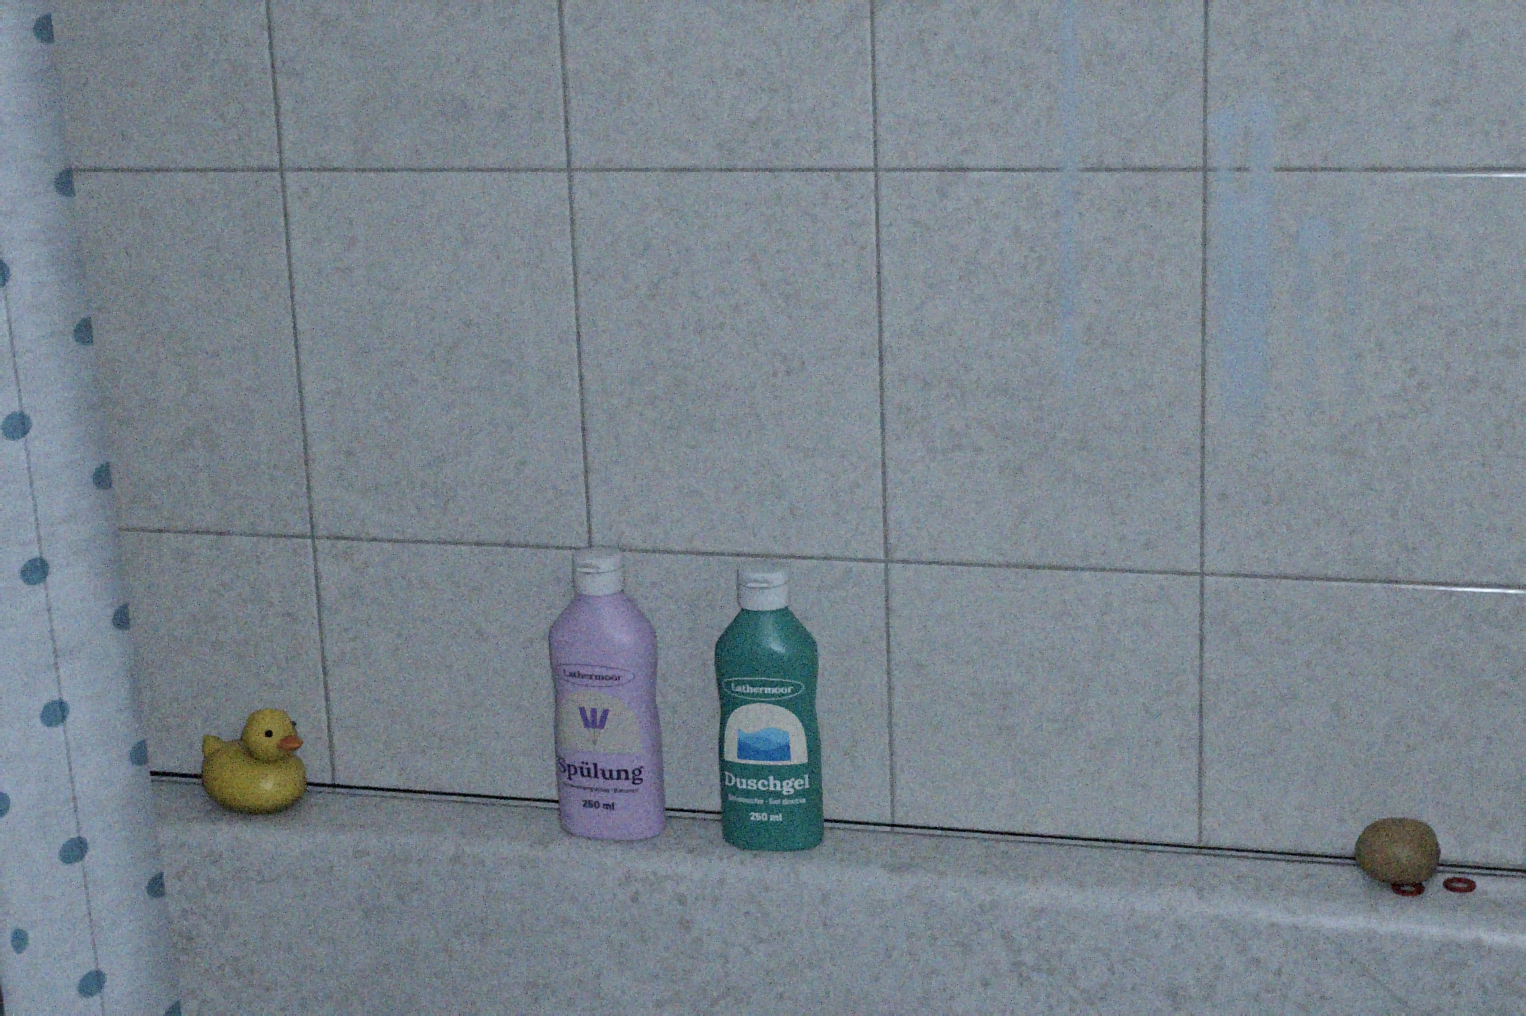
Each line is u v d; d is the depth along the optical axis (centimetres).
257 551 176.4
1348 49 148.4
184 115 169.4
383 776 178.3
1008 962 159.8
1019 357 158.4
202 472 176.0
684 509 167.0
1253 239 152.5
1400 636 156.4
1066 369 157.6
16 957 108.4
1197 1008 156.9
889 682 166.3
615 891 166.4
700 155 160.5
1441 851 159.2
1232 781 161.7
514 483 169.8
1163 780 162.9
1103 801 164.4
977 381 159.5
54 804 108.3
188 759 182.3
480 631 173.4
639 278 163.7
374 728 177.5
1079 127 153.7
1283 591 157.7
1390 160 149.3
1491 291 149.7
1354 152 149.8
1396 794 159.1
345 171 167.3
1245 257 153.0
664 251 162.8
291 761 175.0
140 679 181.6
